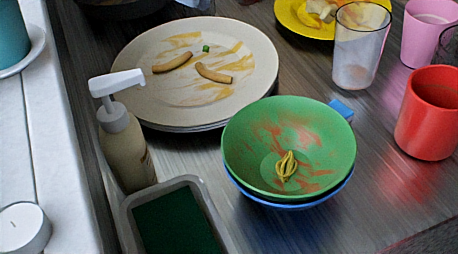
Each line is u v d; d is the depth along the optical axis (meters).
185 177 0.516
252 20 0.779
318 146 0.520
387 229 0.478
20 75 0.408
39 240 0.272
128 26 0.805
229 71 0.662
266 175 0.513
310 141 0.527
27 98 0.383
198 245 0.444
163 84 0.656
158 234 0.457
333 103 0.594
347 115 0.577
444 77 0.520
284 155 0.531
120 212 0.491
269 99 0.526
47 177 0.319
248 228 0.495
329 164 0.497
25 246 0.264
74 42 0.786
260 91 0.605
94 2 0.868
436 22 0.640
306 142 0.530
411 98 0.489
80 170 0.323
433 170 0.524
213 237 0.448
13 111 0.373
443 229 0.495
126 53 0.696
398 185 0.515
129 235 0.470
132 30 0.795
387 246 0.467
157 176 0.558
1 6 0.355
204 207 0.501
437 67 0.513
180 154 0.580
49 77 0.400
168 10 0.830
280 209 0.459
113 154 0.479
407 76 0.641
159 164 0.572
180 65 0.679
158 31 0.731
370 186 0.517
